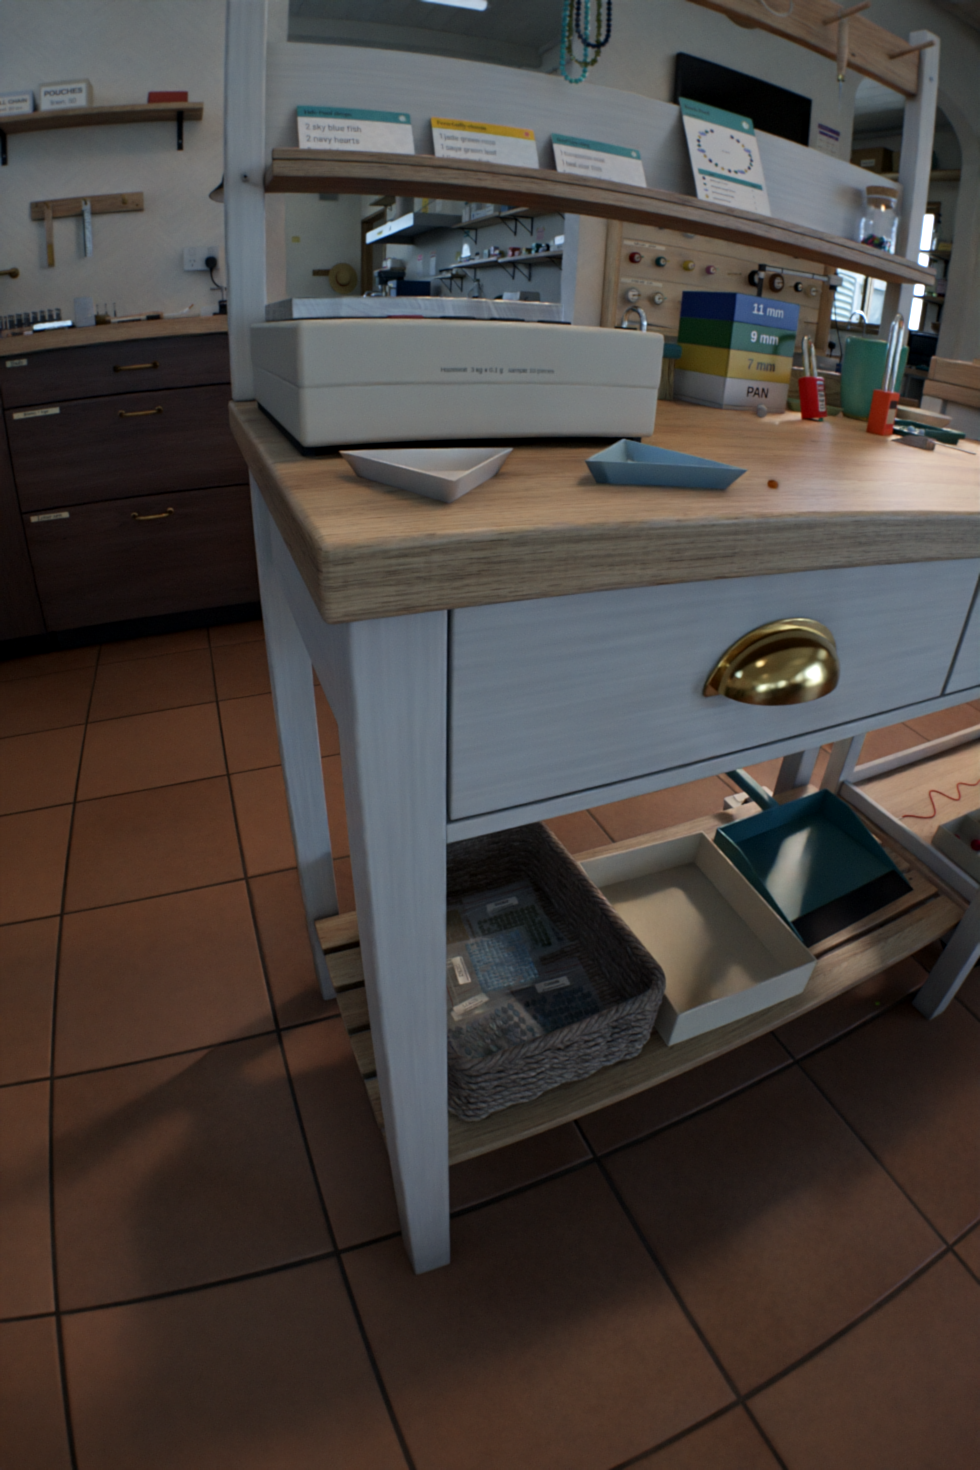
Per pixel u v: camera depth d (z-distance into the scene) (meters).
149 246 1.892
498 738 0.332
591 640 0.326
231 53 0.440
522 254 3.985
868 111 3.636
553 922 0.890
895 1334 0.563
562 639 0.319
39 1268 0.591
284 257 2.077
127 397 1.640
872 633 0.411
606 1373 0.561
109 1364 0.518
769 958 0.845
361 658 0.281
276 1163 0.757
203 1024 0.924
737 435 0.512
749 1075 0.887
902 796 1.225
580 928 0.854
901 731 1.712
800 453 0.462
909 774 1.290
